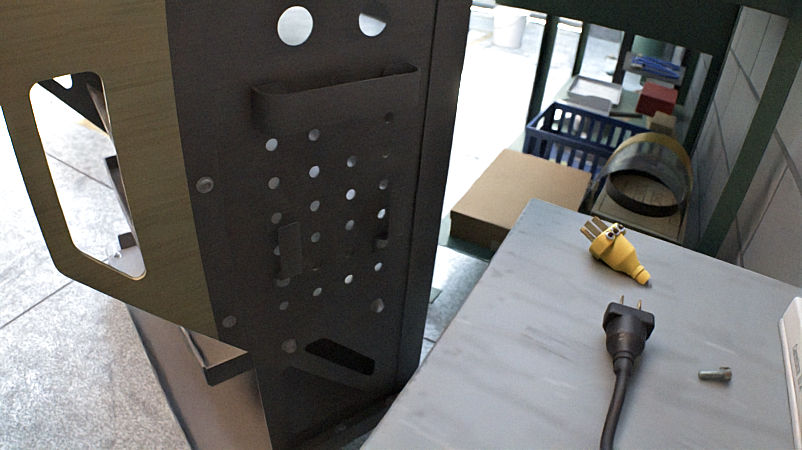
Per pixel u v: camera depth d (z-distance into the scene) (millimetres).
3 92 283
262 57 407
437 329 1162
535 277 376
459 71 560
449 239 1164
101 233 1343
